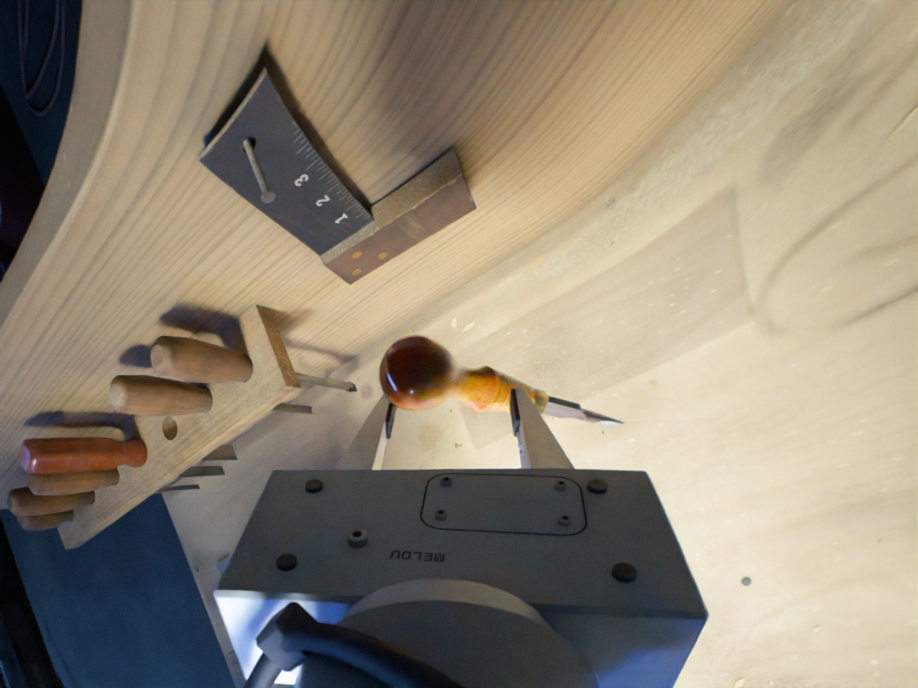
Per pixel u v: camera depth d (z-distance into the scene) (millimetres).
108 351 389
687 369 410
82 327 347
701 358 403
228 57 222
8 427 436
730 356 394
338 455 615
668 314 409
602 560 137
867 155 364
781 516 398
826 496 384
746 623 427
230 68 224
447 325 513
